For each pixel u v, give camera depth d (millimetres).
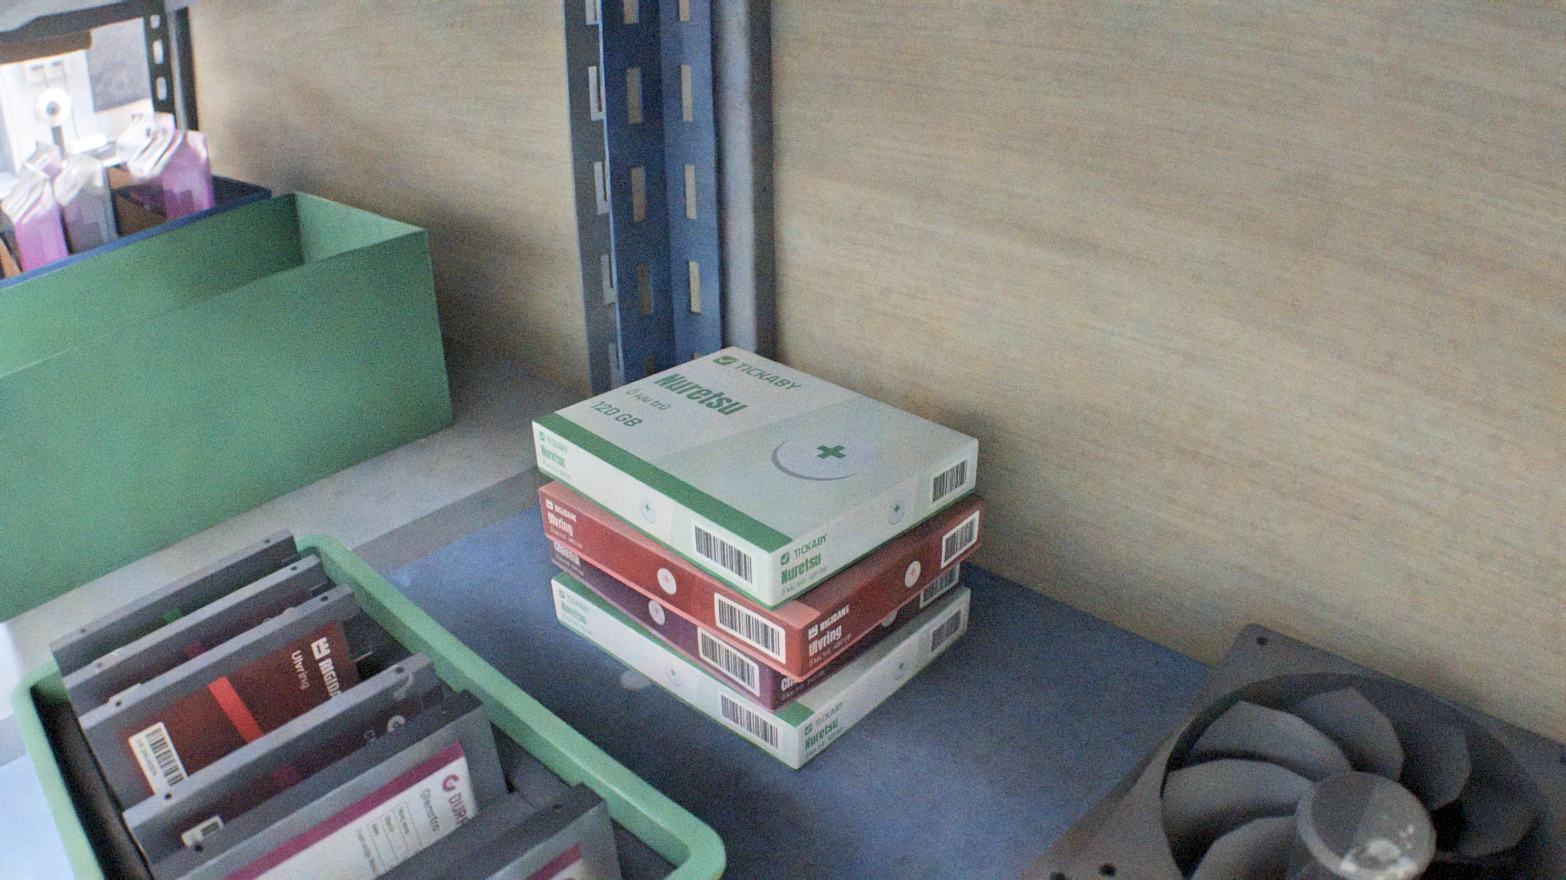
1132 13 337
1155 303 377
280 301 480
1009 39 376
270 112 914
